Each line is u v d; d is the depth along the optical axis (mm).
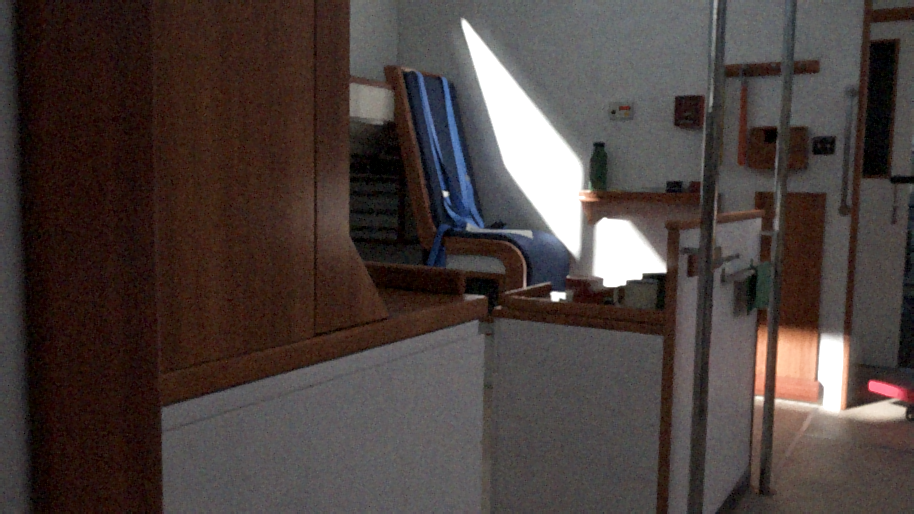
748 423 2882
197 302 626
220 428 653
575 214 4588
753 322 2843
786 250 4017
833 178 3915
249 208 666
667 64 4269
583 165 4543
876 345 4896
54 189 399
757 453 3301
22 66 390
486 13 4772
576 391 2128
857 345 4948
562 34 4547
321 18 724
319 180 736
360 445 814
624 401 2064
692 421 2015
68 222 406
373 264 1088
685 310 2081
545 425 2180
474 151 4880
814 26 3907
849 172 3879
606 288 2474
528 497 2222
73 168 406
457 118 4842
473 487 1021
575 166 4567
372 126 4432
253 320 678
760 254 2864
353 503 810
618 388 2070
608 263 4512
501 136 4783
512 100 4730
